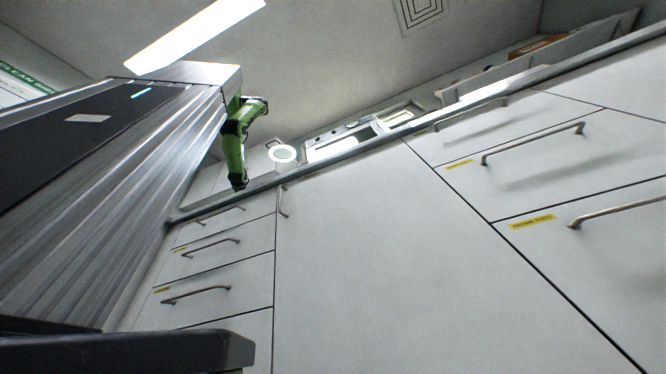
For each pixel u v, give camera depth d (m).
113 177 0.240
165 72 0.710
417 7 1.640
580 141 0.461
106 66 1.675
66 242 0.173
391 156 0.685
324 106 2.206
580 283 0.310
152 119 0.374
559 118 0.524
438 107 1.740
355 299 0.422
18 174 0.224
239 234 0.725
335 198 0.654
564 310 0.298
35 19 1.416
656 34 0.576
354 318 0.399
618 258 0.312
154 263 0.816
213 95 0.544
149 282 0.743
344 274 0.469
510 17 1.795
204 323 0.544
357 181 0.667
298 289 0.489
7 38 1.371
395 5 1.623
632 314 0.271
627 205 0.320
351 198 0.625
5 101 0.733
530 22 1.846
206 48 1.672
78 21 1.452
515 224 0.399
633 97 0.482
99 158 0.265
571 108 0.530
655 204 0.337
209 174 1.970
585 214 0.365
